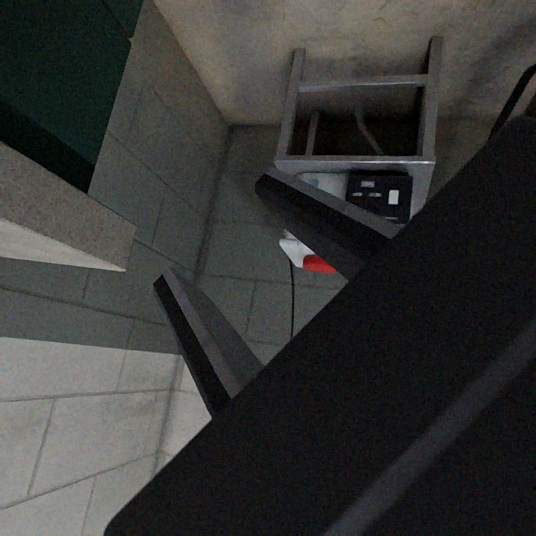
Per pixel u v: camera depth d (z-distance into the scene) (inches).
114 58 11.15
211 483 2.03
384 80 42.23
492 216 2.04
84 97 10.24
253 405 2.15
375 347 1.98
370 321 2.07
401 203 38.26
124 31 11.61
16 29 8.33
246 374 3.21
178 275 4.41
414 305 2.00
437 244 2.12
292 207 3.77
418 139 52.03
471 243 2.02
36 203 7.44
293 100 44.64
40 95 9.00
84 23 10.02
